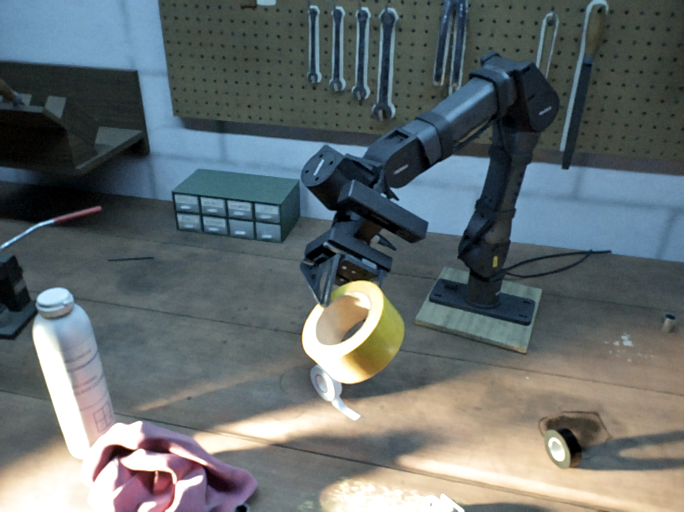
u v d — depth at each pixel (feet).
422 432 2.700
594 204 4.076
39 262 3.959
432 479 2.474
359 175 2.497
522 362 3.139
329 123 4.141
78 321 2.253
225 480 2.334
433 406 2.845
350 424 2.735
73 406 2.374
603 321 3.473
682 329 3.417
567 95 3.684
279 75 4.050
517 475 2.498
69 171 3.880
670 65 3.469
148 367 3.058
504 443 2.650
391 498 2.389
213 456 2.561
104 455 2.273
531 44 3.586
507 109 2.922
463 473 2.503
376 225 2.470
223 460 2.543
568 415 2.807
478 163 4.121
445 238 4.348
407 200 4.389
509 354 3.195
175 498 2.350
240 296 3.642
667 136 3.669
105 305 3.536
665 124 3.637
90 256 4.039
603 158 3.906
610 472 2.520
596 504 2.380
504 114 2.802
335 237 2.397
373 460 2.556
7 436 2.641
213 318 3.439
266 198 4.150
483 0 3.526
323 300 2.295
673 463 2.567
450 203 4.321
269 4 3.826
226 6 3.898
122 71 4.335
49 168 3.905
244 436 2.662
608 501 2.393
